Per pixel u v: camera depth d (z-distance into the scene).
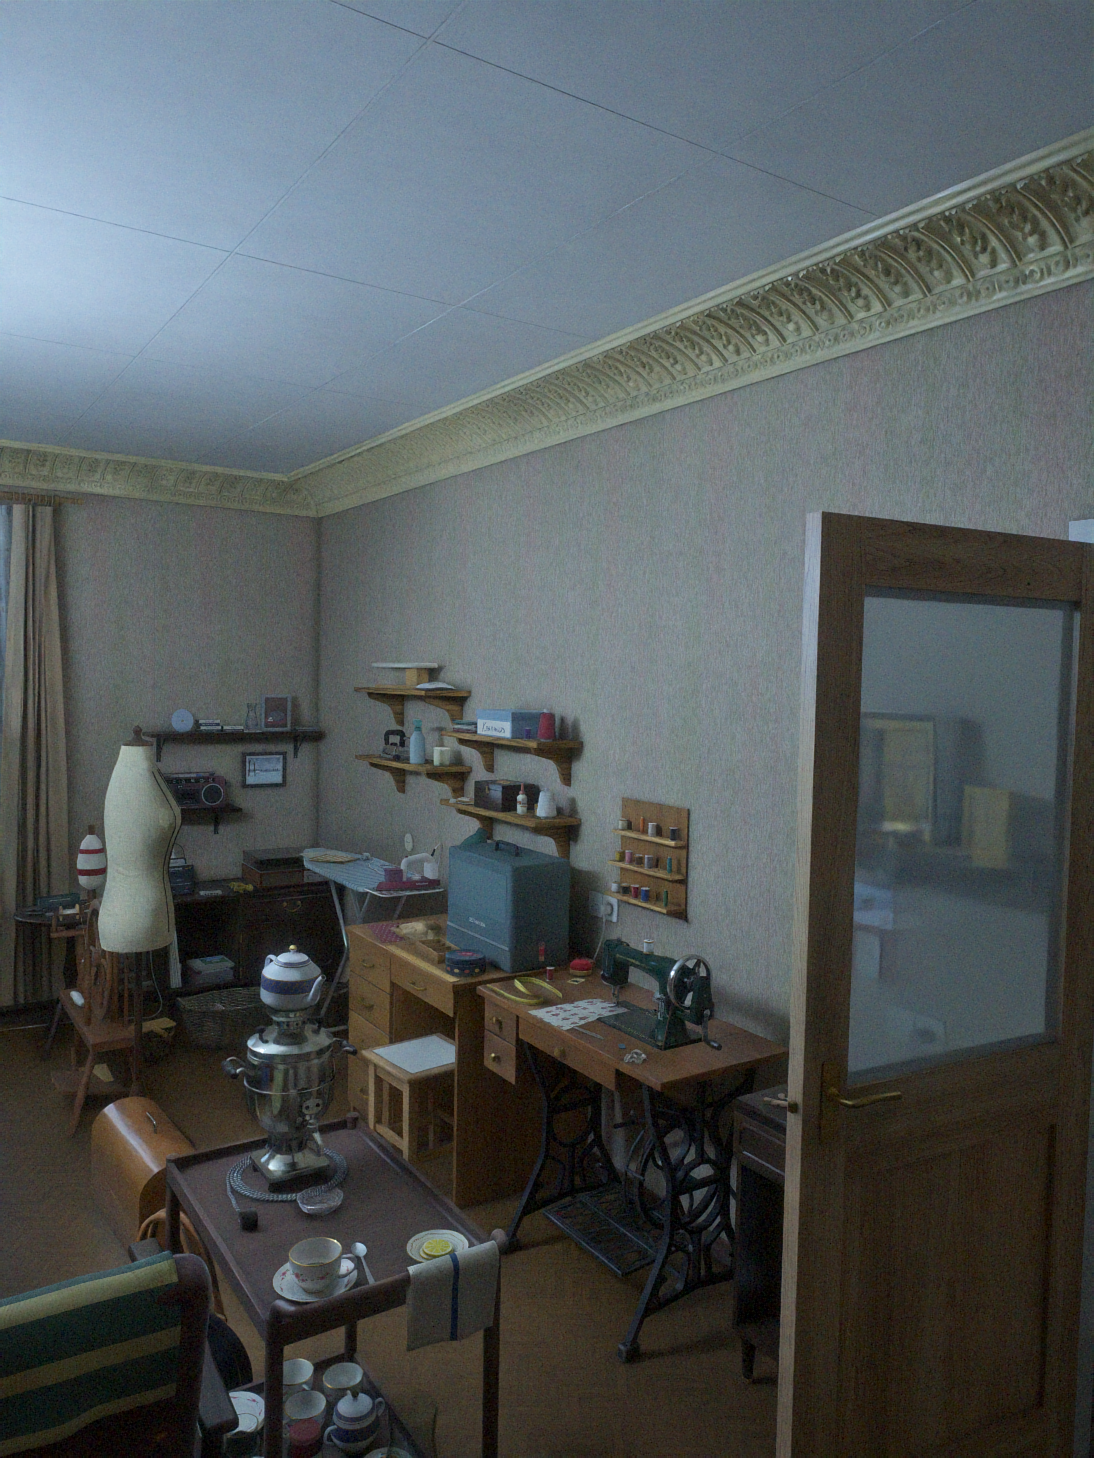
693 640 3.259
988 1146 2.091
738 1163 2.590
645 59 1.715
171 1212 2.209
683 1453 2.367
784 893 2.949
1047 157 1.980
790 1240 1.868
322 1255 1.838
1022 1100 2.111
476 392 3.771
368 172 2.123
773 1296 2.671
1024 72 1.730
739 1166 2.587
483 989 3.299
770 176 2.105
